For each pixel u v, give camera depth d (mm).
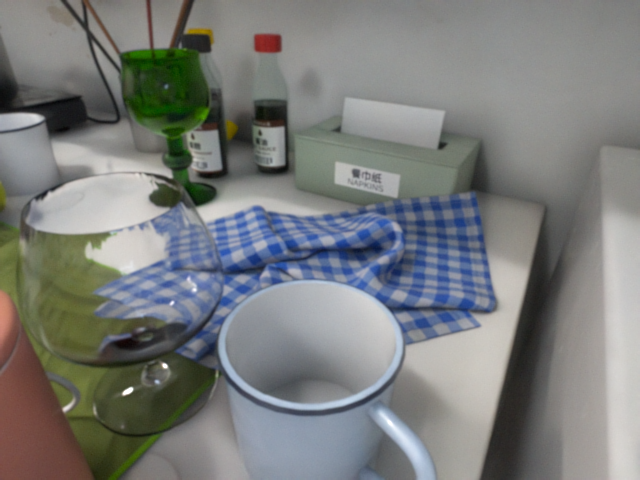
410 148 463
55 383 263
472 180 550
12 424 134
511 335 312
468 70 494
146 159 622
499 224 466
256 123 540
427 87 526
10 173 488
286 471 186
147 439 232
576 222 439
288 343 249
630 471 132
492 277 377
